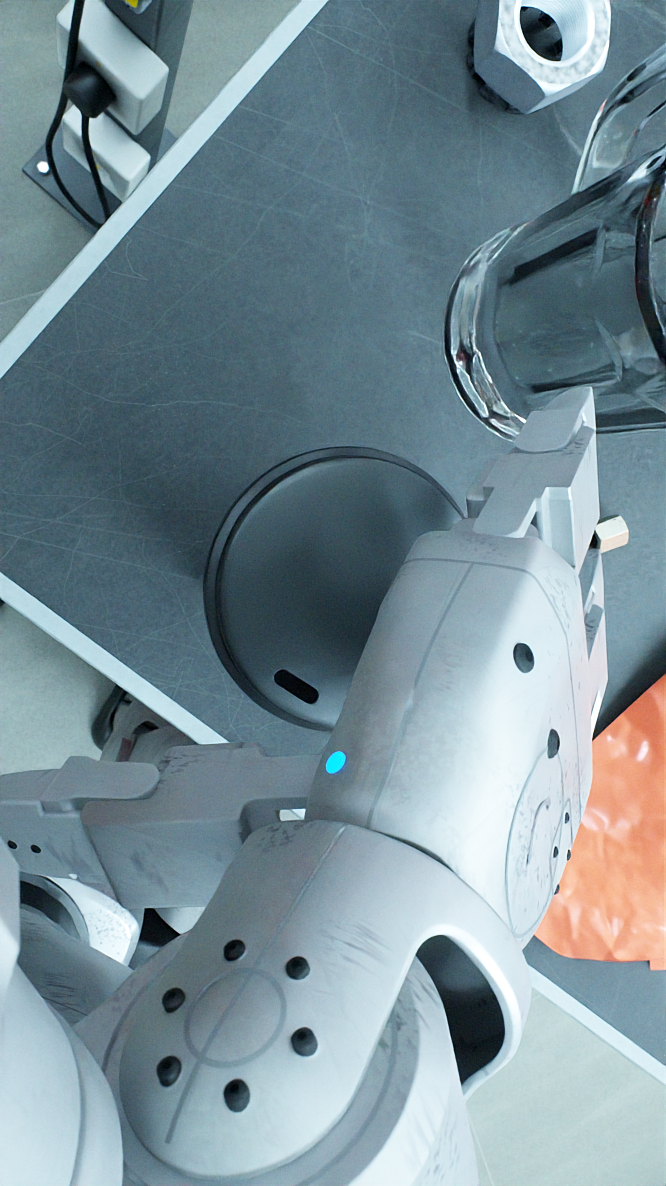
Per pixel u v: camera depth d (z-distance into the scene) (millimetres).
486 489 227
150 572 364
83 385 349
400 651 180
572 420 251
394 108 369
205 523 368
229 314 361
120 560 360
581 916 414
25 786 208
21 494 347
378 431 383
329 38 359
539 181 390
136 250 349
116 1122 116
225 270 359
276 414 370
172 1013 132
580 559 235
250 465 370
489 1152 1459
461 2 372
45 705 1193
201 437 363
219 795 192
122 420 354
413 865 149
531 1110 1472
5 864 95
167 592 366
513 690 173
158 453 359
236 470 369
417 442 388
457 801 162
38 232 1126
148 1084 125
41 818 203
